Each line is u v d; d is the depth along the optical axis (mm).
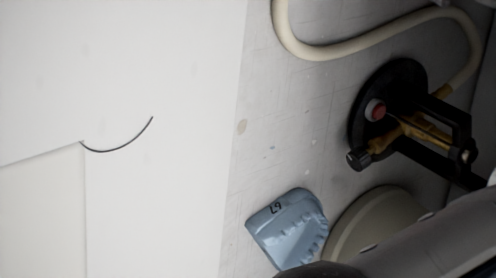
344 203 674
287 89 567
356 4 577
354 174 666
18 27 406
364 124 623
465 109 739
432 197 767
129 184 499
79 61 438
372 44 593
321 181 640
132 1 444
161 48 471
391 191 689
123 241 517
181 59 484
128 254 524
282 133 584
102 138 470
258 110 557
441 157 639
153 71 474
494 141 721
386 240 95
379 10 597
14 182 443
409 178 725
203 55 495
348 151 647
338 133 628
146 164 502
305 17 548
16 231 458
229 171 564
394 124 631
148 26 458
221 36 498
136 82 470
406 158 708
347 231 667
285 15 521
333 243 671
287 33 529
